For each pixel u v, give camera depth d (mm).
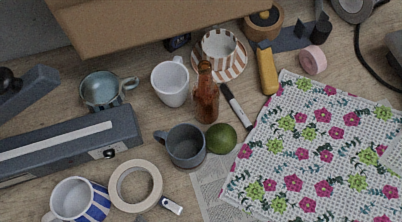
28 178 760
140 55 907
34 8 794
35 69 525
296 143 783
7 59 911
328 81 848
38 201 763
